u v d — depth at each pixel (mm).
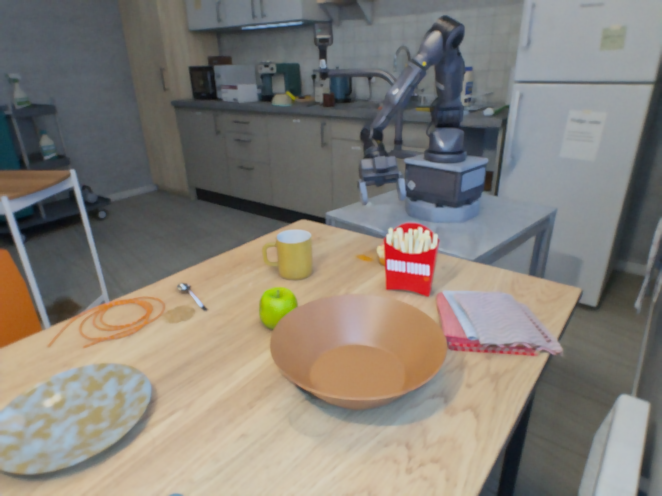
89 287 2604
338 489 520
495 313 808
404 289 960
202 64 3959
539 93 2006
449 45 1059
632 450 701
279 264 1018
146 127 4218
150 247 3144
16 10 3310
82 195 3616
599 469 691
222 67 3547
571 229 2115
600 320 2135
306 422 617
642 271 2531
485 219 1385
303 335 740
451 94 1227
